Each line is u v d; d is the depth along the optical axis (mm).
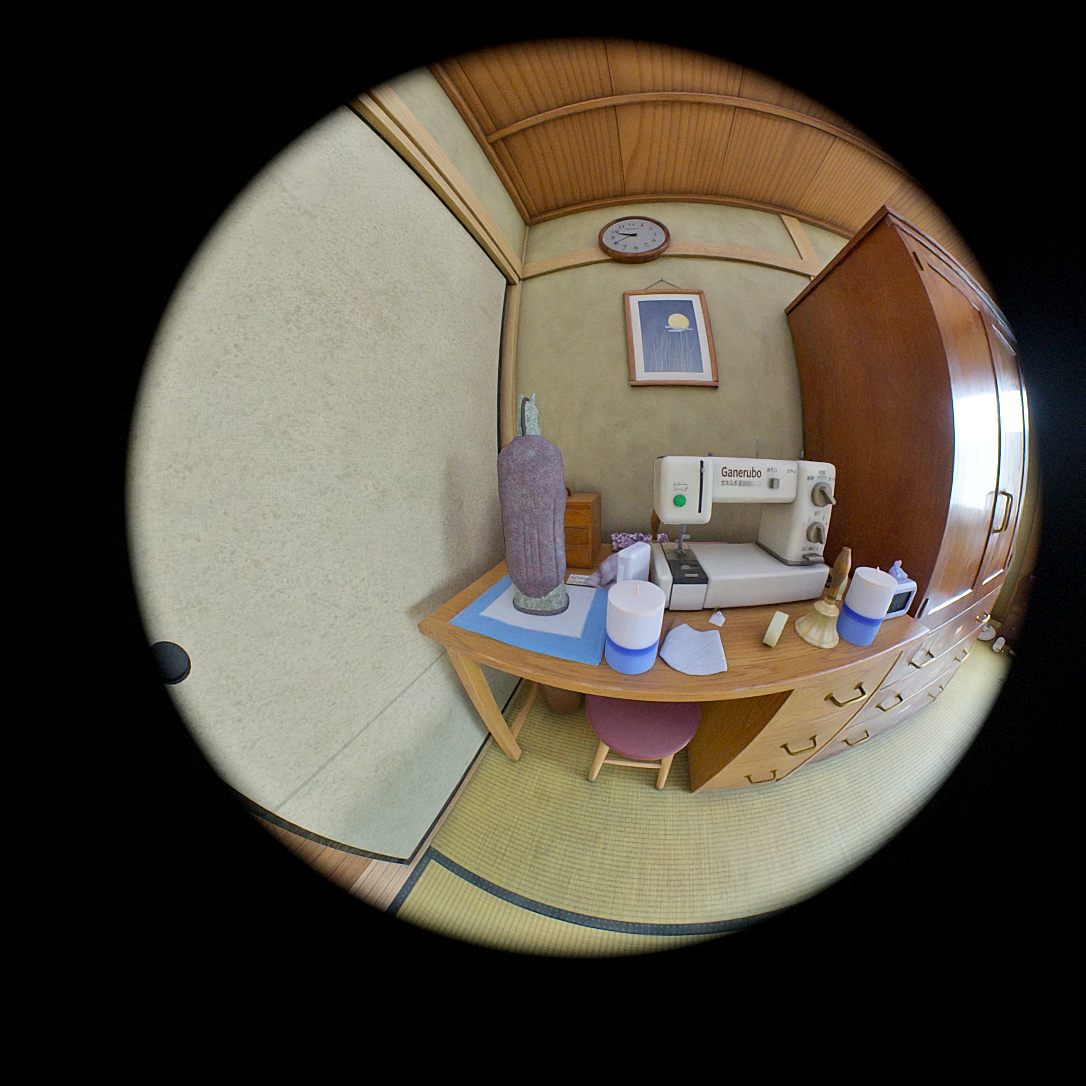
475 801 238
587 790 317
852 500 316
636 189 391
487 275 479
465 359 486
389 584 304
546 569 335
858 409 269
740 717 253
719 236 420
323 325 138
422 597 379
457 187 194
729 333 517
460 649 255
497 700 576
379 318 227
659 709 340
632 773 364
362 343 214
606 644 245
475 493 585
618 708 357
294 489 149
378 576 284
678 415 613
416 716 270
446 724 338
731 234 402
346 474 233
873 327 156
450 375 445
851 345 235
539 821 212
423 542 400
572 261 568
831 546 381
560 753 446
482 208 304
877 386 199
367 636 235
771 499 303
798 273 364
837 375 311
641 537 629
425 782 195
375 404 271
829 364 328
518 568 341
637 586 235
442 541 457
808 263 323
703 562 367
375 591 272
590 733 526
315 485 181
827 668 134
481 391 576
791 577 274
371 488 281
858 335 204
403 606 327
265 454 105
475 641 269
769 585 287
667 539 619
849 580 280
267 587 97
